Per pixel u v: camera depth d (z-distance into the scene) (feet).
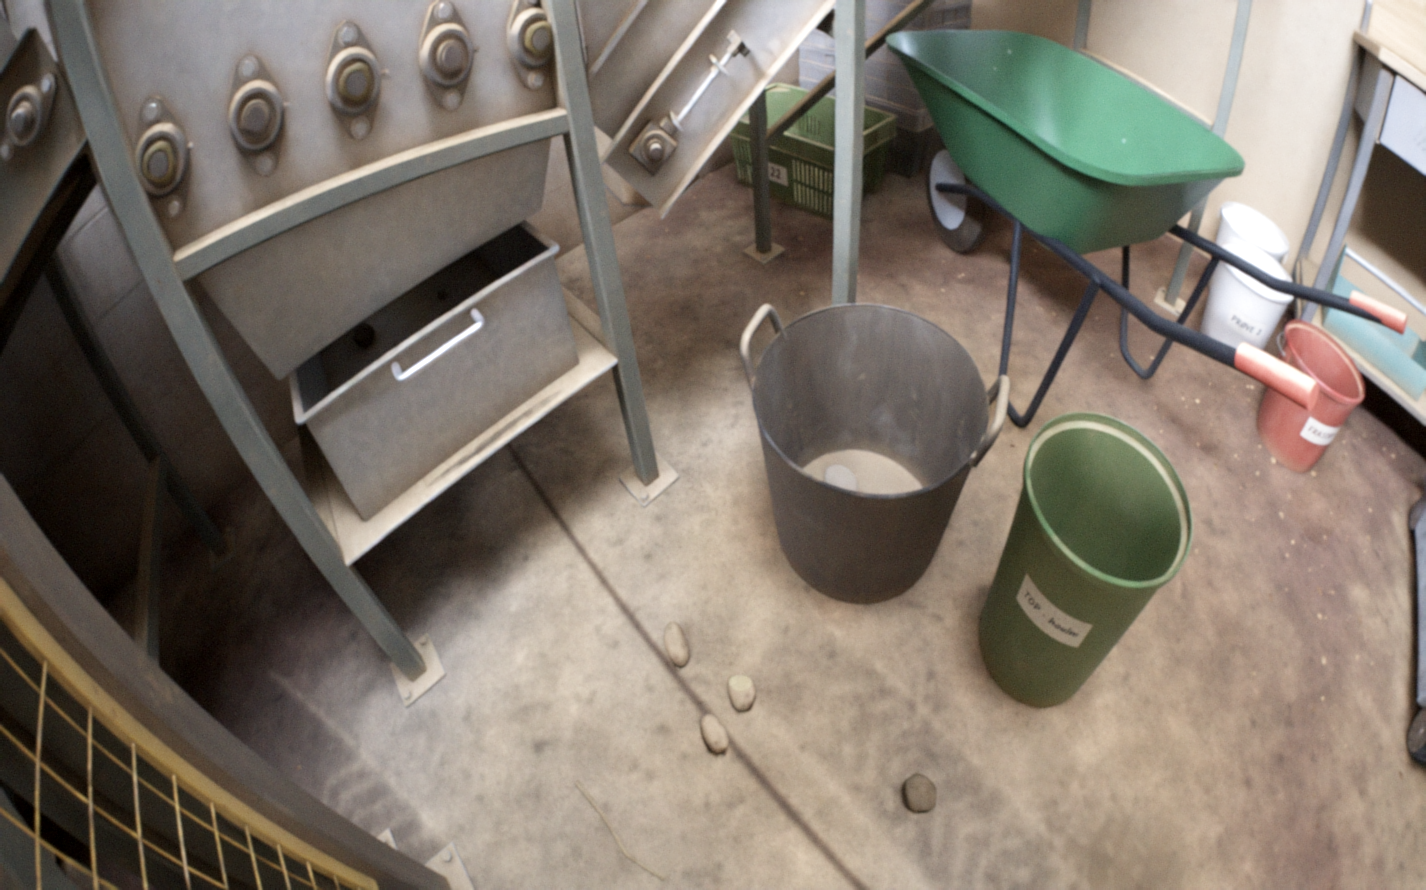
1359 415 3.628
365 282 2.304
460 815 2.591
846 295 3.748
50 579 0.672
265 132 1.595
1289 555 2.948
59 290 2.102
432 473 2.846
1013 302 3.927
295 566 3.704
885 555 2.888
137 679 0.901
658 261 5.958
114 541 3.377
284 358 2.154
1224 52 4.294
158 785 1.069
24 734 0.657
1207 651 2.697
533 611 3.416
